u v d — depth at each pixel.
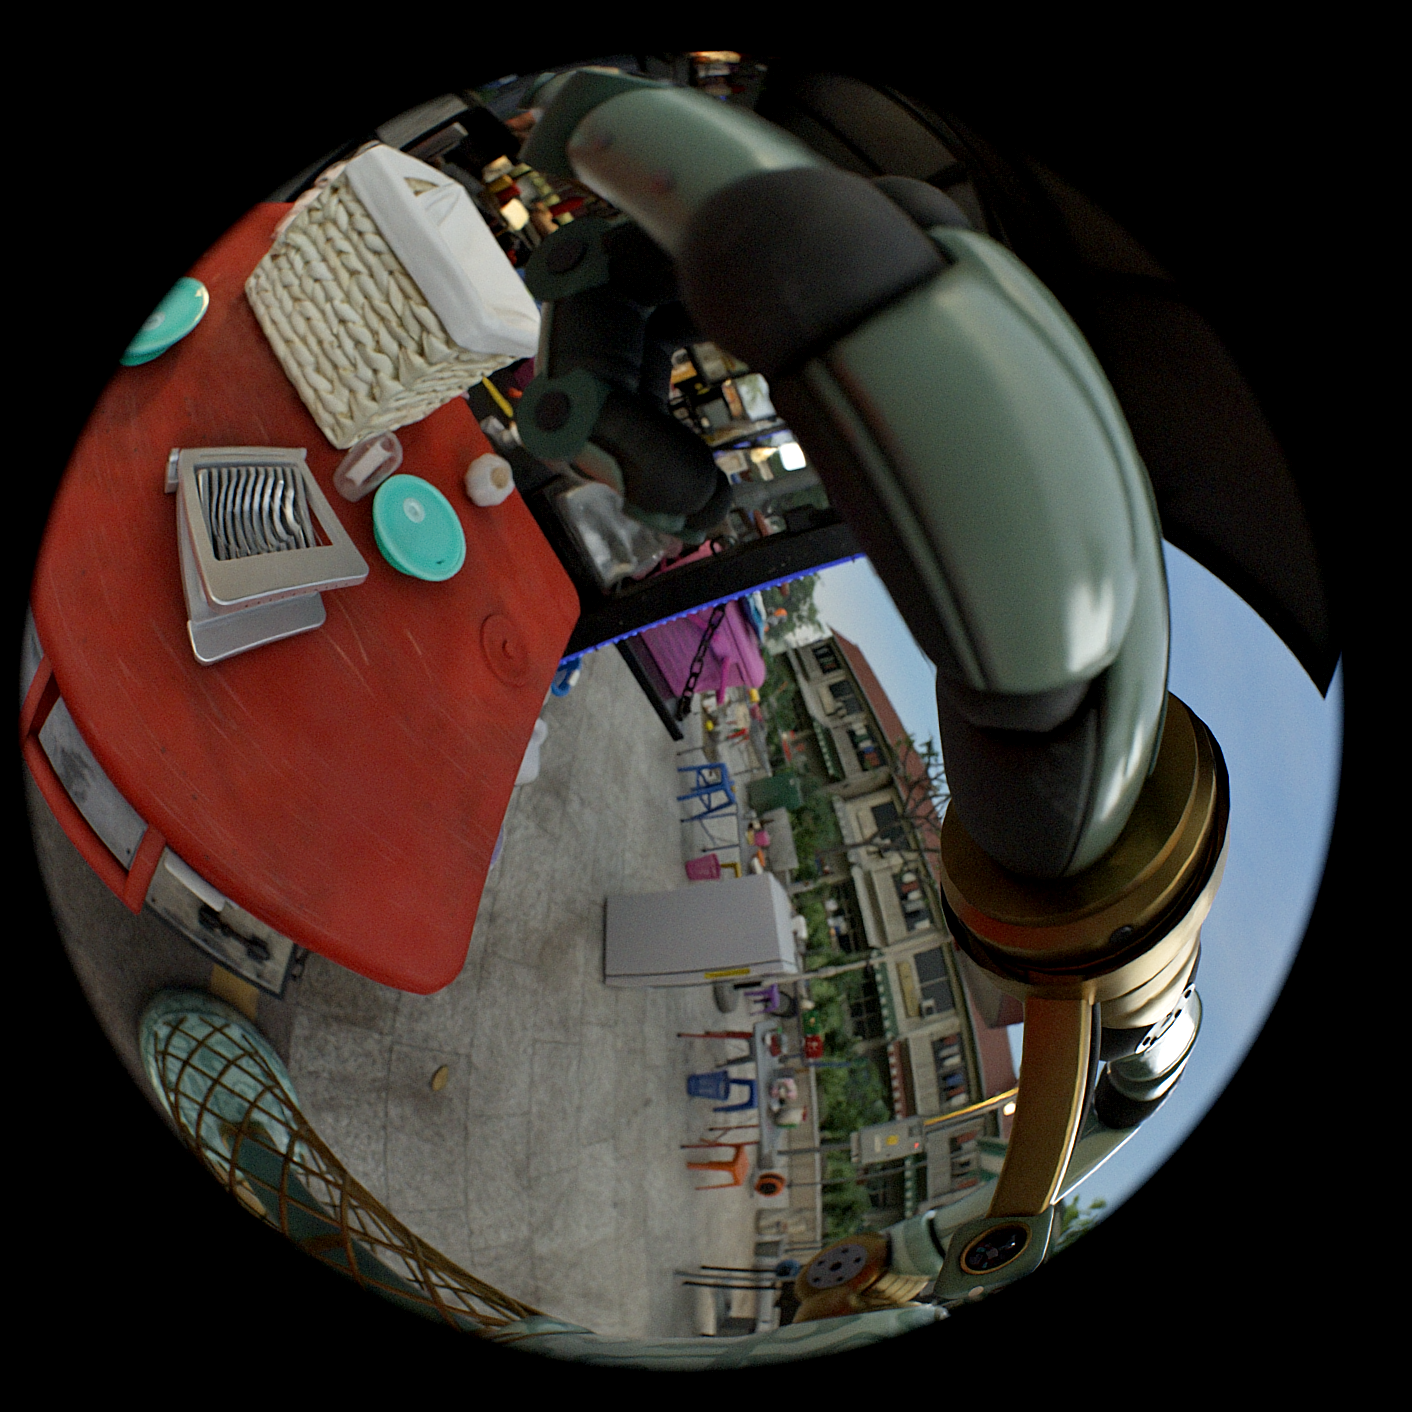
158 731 0.064
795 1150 2.254
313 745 0.147
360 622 0.191
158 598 0.064
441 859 0.207
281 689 0.134
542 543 0.449
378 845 0.169
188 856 0.071
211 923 0.236
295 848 0.122
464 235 0.132
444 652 0.259
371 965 0.138
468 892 0.217
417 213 0.058
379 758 0.187
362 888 0.150
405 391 0.167
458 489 0.308
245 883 0.092
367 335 0.116
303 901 0.116
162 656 0.068
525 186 0.436
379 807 0.177
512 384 1.662
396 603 0.222
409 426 0.246
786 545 0.540
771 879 1.699
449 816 0.225
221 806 0.090
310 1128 0.150
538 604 0.407
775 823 6.317
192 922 0.209
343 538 0.140
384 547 0.198
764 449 1.764
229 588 0.078
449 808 0.227
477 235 0.136
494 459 0.300
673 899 1.785
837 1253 0.073
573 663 1.969
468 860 0.227
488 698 0.295
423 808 0.207
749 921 1.588
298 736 0.140
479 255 0.153
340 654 0.174
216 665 0.098
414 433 0.252
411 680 0.224
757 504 3.802
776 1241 1.304
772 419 2.288
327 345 0.109
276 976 0.311
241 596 0.082
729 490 0.050
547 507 0.552
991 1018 2.118
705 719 4.172
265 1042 0.289
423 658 0.238
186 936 0.188
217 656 0.095
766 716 4.072
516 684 0.332
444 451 0.292
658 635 0.785
